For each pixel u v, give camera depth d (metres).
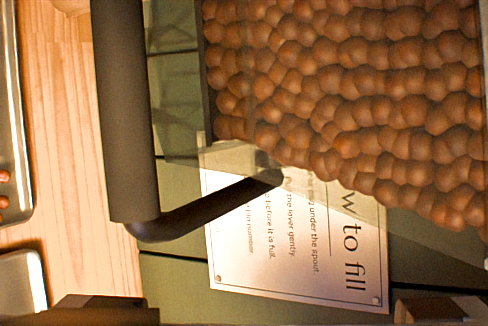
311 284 0.618
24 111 0.640
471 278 0.529
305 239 0.615
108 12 0.225
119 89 0.228
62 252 0.678
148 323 0.052
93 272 0.709
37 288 0.645
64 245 0.680
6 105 0.620
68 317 0.059
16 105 0.621
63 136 0.677
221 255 0.676
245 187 0.314
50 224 0.666
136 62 0.229
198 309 0.712
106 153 0.234
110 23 0.225
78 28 0.687
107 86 0.229
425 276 0.554
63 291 0.678
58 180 0.673
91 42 0.701
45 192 0.661
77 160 0.691
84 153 0.698
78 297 0.123
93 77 0.705
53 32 0.663
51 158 0.666
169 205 0.713
